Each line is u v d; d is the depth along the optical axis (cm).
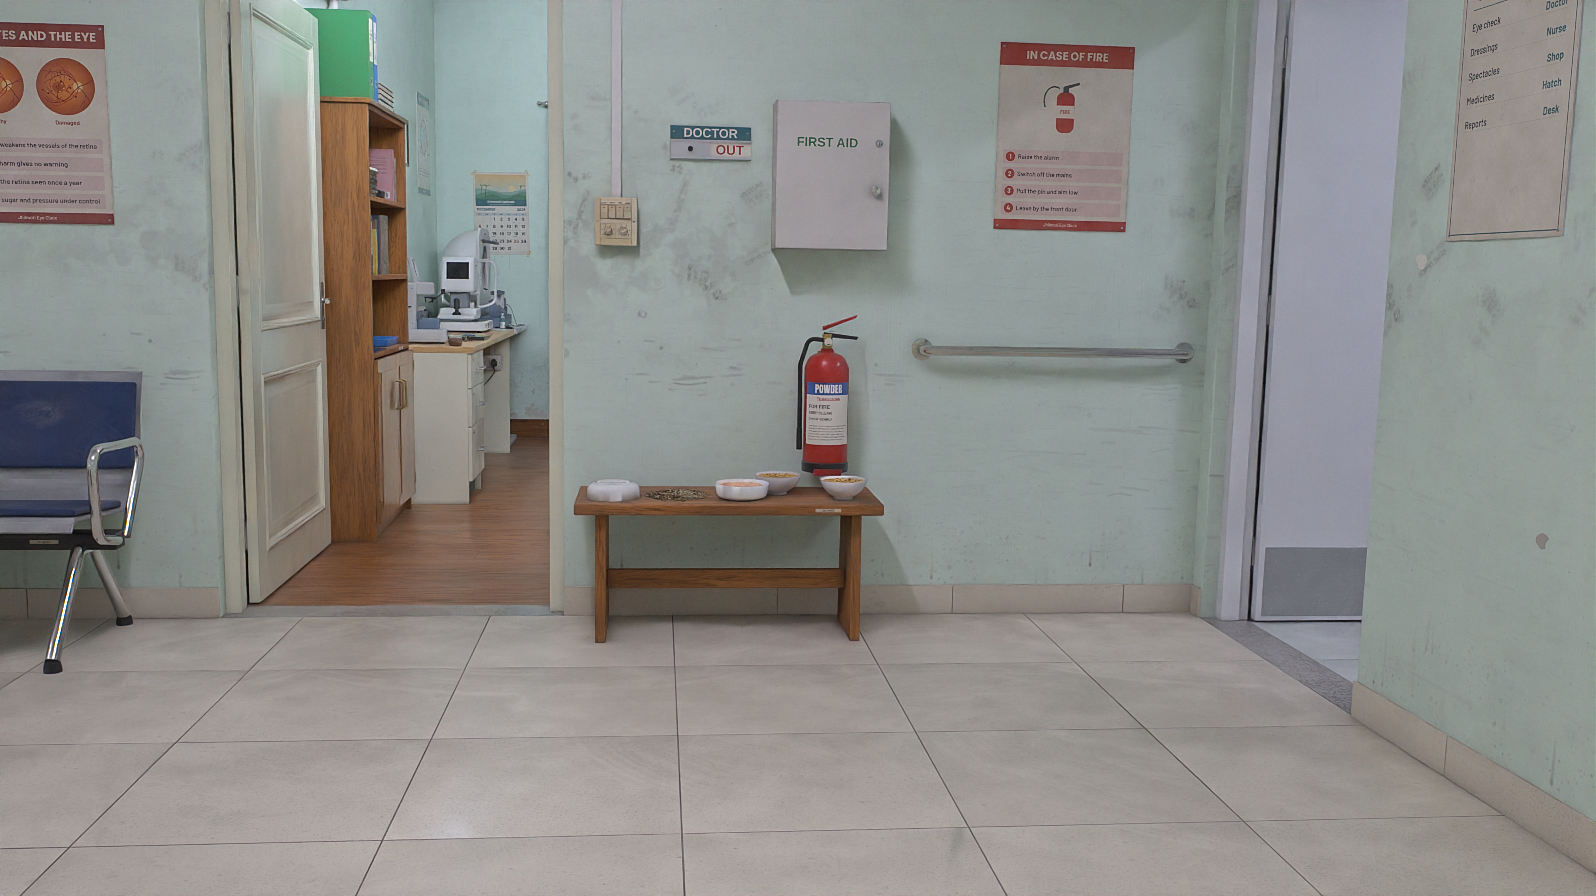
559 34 435.3
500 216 906.4
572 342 443.3
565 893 253.0
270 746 326.7
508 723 346.4
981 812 295.0
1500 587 302.1
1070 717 359.8
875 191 428.4
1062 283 456.8
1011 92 446.1
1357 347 453.4
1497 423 303.6
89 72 417.5
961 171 448.5
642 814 290.3
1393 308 346.8
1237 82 445.6
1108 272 457.9
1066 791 308.0
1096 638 438.9
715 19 434.4
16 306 424.9
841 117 427.6
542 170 905.2
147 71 419.6
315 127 528.3
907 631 443.0
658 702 365.5
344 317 554.3
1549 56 285.7
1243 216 448.4
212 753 321.3
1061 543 468.7
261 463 460.9
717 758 324.5
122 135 421.4
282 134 485.3
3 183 419.2
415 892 252.3
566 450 447.7
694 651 414.9
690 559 456.6
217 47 425.7
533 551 555.7
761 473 443.4
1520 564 295.2
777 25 436.5
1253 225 447.3
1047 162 450.3
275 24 473.8
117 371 426.0
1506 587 300.0
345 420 559.8
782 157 427.4
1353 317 451.9
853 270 449.3
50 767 310.4
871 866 267.1
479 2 887.3
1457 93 318.5
